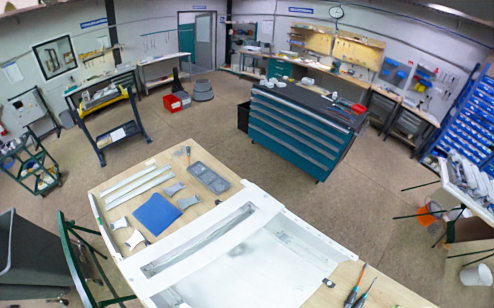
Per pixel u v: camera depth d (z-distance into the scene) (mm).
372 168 2075
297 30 2977
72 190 1477
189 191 789
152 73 3643
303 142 1619
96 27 1920
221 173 886
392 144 2554
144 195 741
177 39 3454
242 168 2020
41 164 1137
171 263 410
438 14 967
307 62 2991
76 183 1571
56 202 1279
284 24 3113
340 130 1268
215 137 2422
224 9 3564
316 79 3492
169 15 2826
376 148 2428
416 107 1950
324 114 1358
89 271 831
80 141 2213
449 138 1552
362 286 410
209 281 454
